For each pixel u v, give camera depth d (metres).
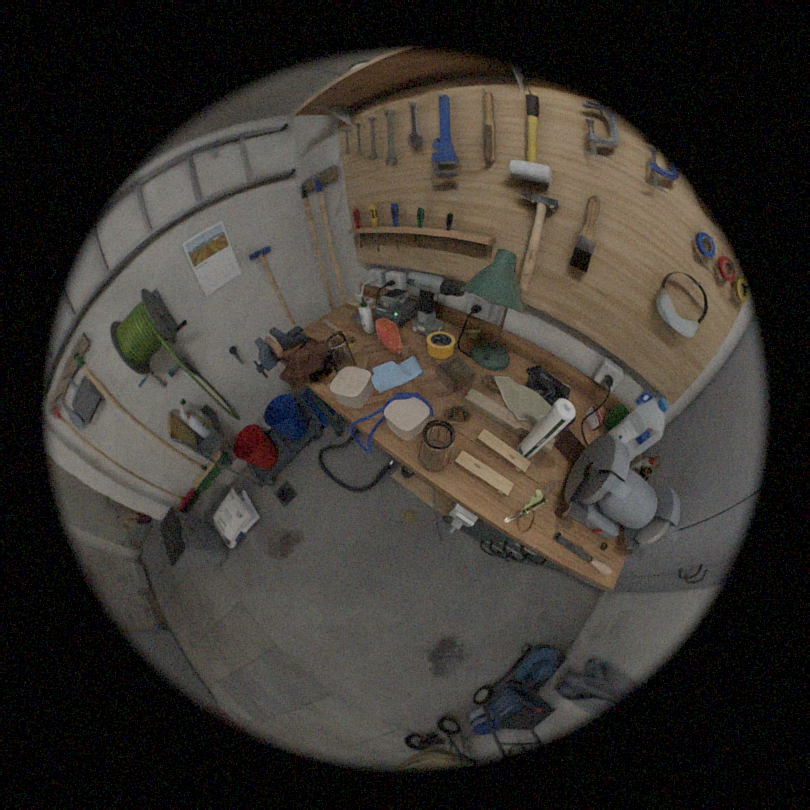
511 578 0.903
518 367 0.685
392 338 0.701
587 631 0.440
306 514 1.215
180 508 0.813
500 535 0.577
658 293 0.192
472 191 0.360
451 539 1.103
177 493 0.845
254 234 0.652
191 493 0.897
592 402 0.579
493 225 0.419
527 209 0.317
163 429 0.676
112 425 0.307
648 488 0.223
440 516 1.194
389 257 0.749
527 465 0.466
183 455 0.801
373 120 0.196
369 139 0.291
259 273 0.834
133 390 0.428
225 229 0.500
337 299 1.305
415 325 0.786
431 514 1.205
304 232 0.870
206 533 0.895
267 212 0.610
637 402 0.437
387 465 1.372
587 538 0.339
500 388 0.616
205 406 0.872
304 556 1.044
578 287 0.386
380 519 1.201
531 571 0.903
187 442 0.637
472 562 1.004
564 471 0.458
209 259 0.533
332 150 0.380
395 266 0.815
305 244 0.935
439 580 0.957
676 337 0.200
